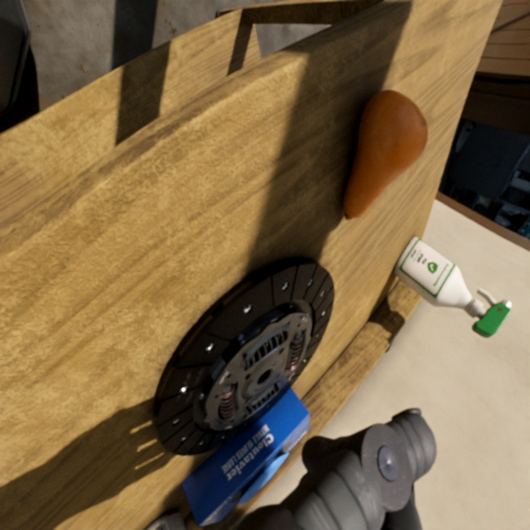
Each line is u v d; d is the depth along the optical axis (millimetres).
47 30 583
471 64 353
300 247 266
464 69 344
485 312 457
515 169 3221
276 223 223
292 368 354
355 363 598
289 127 180
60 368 147
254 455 383
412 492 80
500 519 407
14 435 147
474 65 364
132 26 686
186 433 267
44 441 164
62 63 628
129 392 200
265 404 369
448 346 593
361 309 550
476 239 739
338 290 397
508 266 663
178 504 417
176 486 367
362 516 56
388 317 639
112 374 179
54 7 574
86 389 169
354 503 58
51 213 116
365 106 214
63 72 637
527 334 556
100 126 611
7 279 108
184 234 167
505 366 532
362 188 238
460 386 536
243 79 155
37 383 141
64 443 178
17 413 141
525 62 1175
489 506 418
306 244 271
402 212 440
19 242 108
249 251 217
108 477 238
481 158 3313
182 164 143
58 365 145
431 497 444
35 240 109
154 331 188
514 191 3578
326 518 55
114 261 142
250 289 216
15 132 507
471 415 499
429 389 553
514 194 3597
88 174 131
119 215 132
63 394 157
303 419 404
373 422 549
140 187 133
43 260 115
